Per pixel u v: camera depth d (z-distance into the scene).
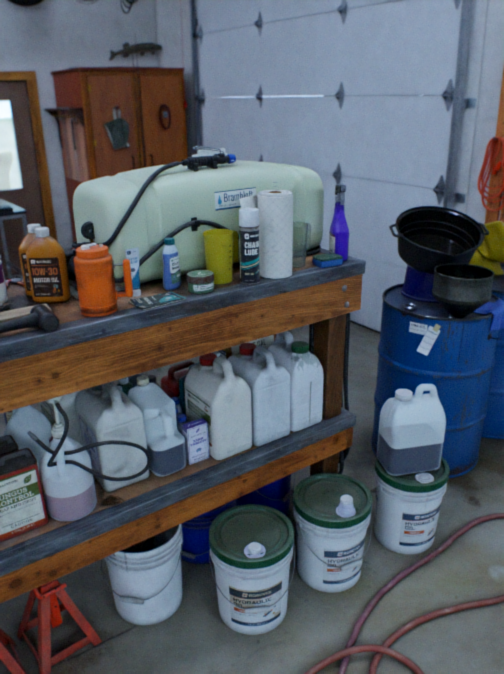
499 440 3.279
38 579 1.772
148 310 1.705
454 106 3.649
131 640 2.094
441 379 2.743
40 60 6.003
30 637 2.104
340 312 2.191
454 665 1.973
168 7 6.294
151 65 6.705
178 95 6.108
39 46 5.955
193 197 1.899
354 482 2.349
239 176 1.997
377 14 4.017
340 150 4.631
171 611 2.187
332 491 2.306
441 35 3.656
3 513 1.725
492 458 3.118
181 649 2.057
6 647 1.887
